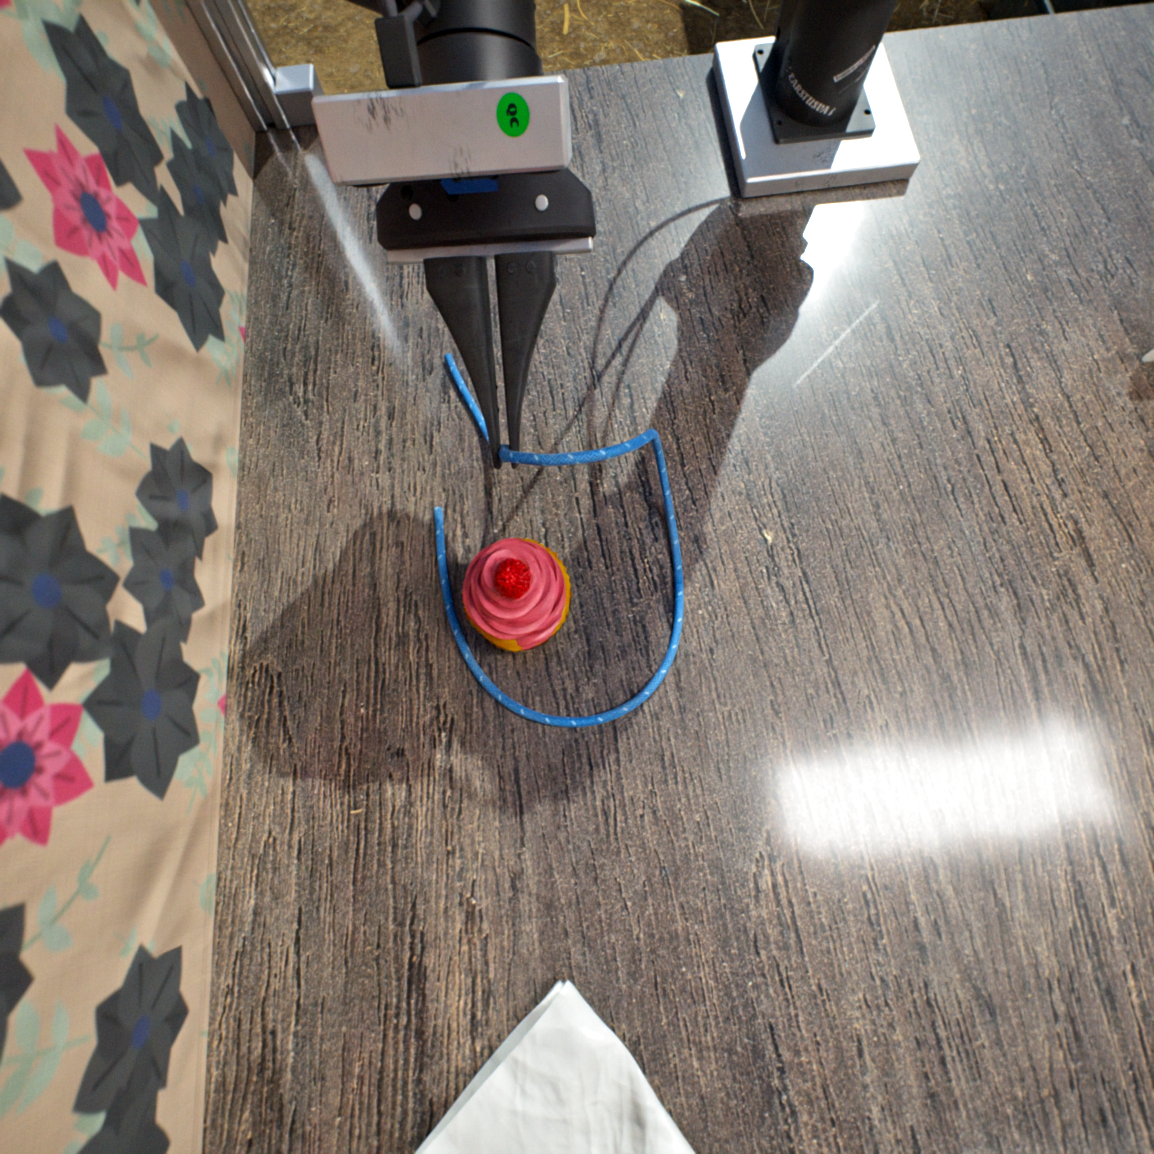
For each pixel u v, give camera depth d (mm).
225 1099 316
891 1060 314
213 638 366
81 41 307
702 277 446
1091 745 353
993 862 338
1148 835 339
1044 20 507
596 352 431
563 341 434
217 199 424
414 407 423
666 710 364
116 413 305
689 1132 308
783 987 324
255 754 362
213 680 361
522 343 292
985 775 350
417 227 271
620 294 444
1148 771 348
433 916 337
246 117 481
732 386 421
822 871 338
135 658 300
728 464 406
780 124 461
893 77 494
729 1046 317
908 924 330
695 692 366
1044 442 405
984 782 349
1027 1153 302
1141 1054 312
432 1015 324
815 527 392
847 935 330
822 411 415
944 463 402
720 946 330
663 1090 313
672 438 412
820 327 433
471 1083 313
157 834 303
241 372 432
